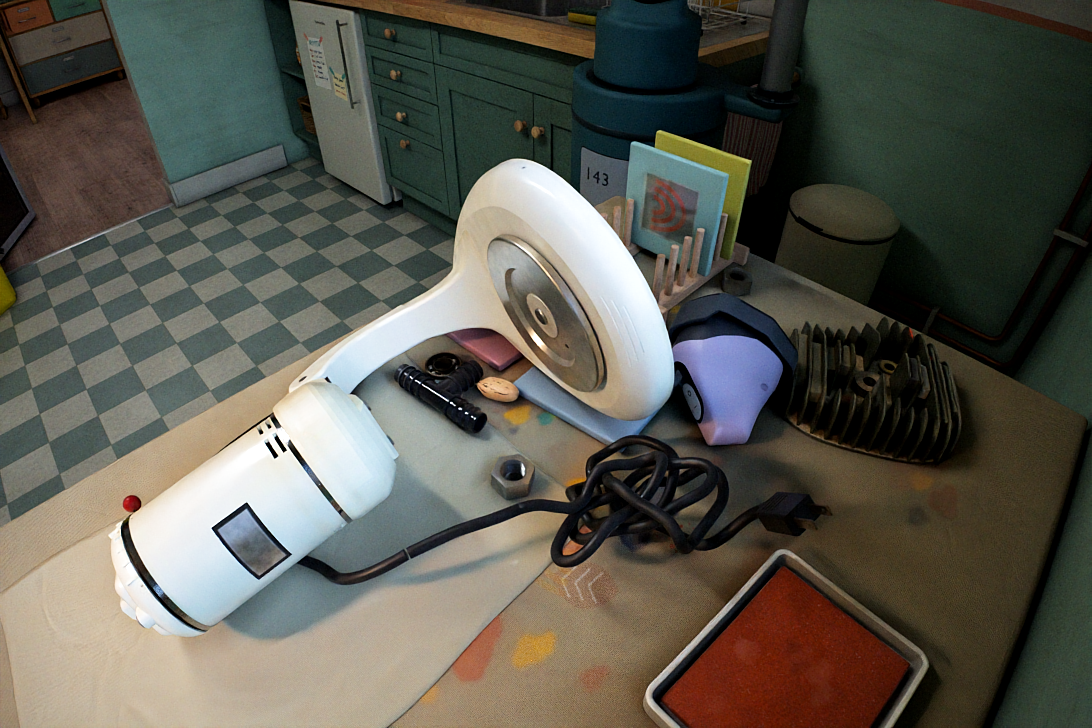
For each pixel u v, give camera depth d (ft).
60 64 14.056
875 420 1.565
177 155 8.729
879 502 1.480
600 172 3.501
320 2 7.389
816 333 1.885
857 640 1.172
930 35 4.375
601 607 1.299
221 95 8.764
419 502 1.508
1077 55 3.671
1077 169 4.027
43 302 7.246
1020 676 1.111
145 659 1.189
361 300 7.084
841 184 5.590
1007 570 1.312
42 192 9.914
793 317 2.057
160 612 1.032
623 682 1.175
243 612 1.281
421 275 7.454
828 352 1.725
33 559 1.360
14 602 1.266
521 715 1.130
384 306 6.987
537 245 1.245
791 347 1.632
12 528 1.425
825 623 1.204
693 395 1.613
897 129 4.950
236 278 7.505
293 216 8.705
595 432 1.640
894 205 5.300
